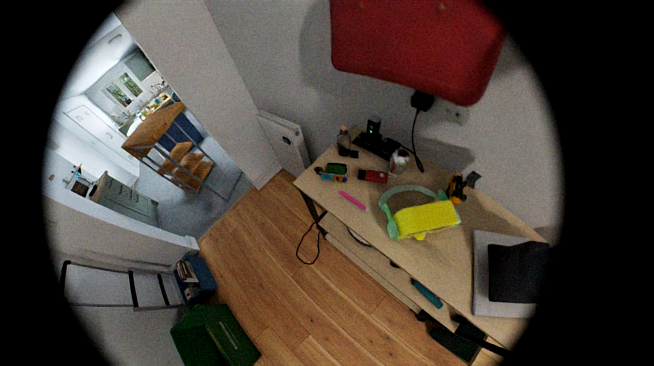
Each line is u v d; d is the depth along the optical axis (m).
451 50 0.121
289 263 1.154
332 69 0.412
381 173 0.367
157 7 0.331
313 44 0.376
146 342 0.543
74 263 0.405
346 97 0.465
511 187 0.228
